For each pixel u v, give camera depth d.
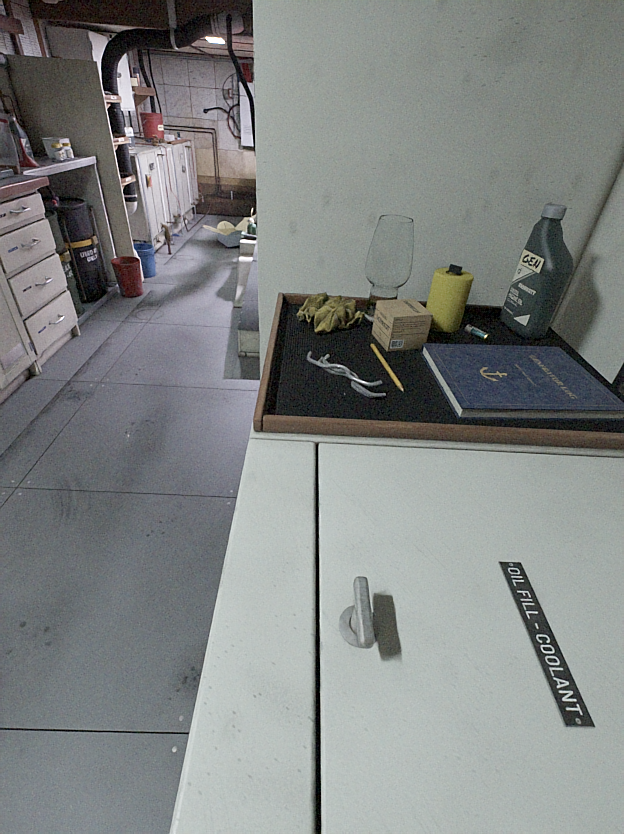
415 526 0.418
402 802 0.249
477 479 0.479
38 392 2.116
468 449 0.526
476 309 0.873
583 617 0.351
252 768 0.258
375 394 0.583
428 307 0.789
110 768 0.956
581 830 0.244
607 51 0.705
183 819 0.238
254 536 0.396
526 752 0.273
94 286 3.023
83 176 2.858
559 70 0.720
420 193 0.836
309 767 0.260
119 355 2.465
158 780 0.944
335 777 0.257
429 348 0.692
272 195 0.839
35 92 2.650
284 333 0.748
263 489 0.445
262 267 0.926
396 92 0.739
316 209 0.854
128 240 3.192
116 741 0.996
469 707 0.292
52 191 2.815
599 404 0.584
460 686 0.303
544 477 0.489
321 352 0.698
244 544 0.388
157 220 3.863
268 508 0.425
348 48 0.704
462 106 0.751
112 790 0.926
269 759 0.262
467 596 0.360
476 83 0.731
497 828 0.243
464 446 0.526
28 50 2.768
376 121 0.764
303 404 0.573
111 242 3.120
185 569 1.372
